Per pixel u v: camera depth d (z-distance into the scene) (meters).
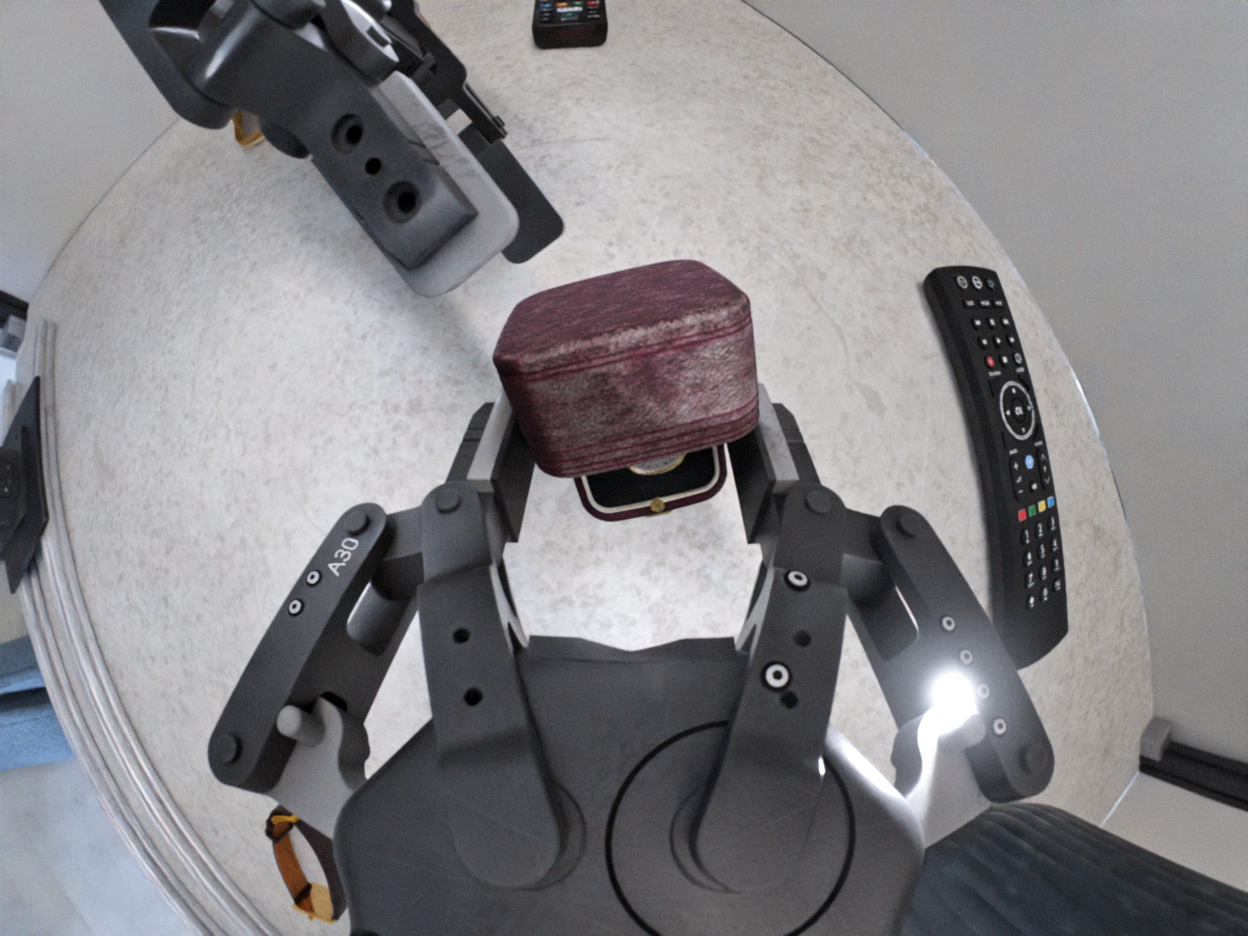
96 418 0.170
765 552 0.088
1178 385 0.117
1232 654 0.086
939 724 0.051
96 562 0.158
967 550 0.179
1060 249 0.162
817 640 0.053
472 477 0.085
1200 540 0.120
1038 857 0.082
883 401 0.186
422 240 0.058
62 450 0.165
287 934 0.132
